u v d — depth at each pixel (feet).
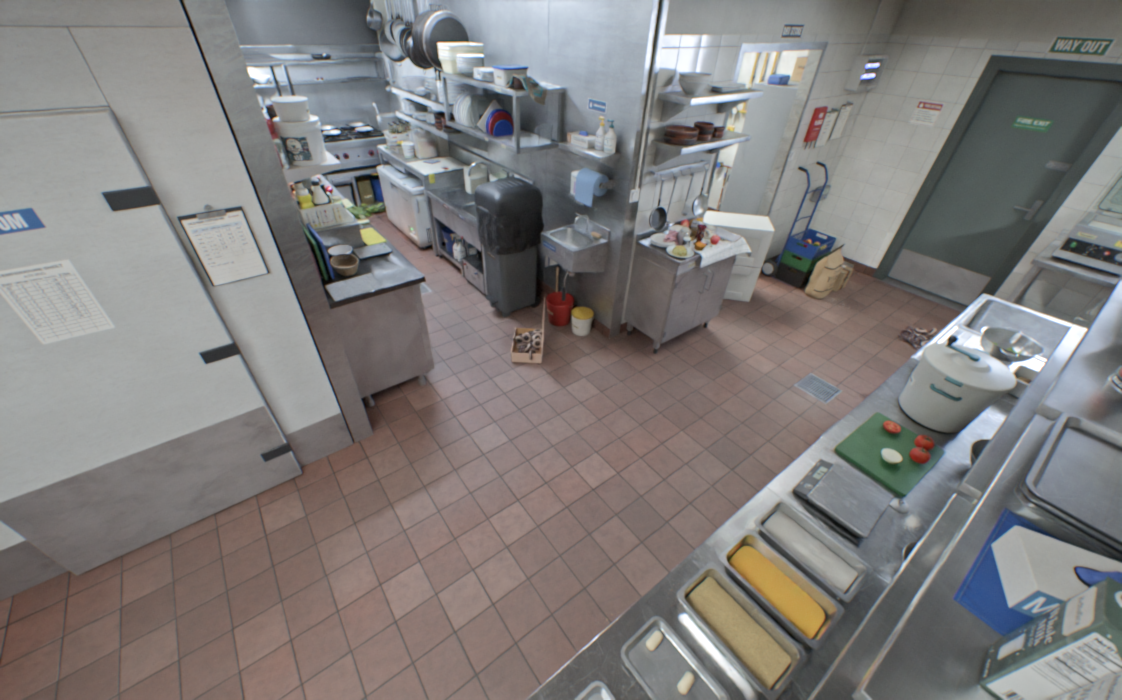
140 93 5.010
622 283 11.771
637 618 4.304
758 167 14.391
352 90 18.843
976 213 13.658
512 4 11.035
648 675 3.926
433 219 15.615
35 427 5.786
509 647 6.555
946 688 1.849
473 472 8.984
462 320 13.296
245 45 13.829
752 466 9.297
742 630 4.171
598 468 9.146
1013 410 4.603
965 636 2.008
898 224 15.054
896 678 1.872
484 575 7.366
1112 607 1.492
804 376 11.667
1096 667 1.519
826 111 13.286
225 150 5.713
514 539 7.879
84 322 5.537
